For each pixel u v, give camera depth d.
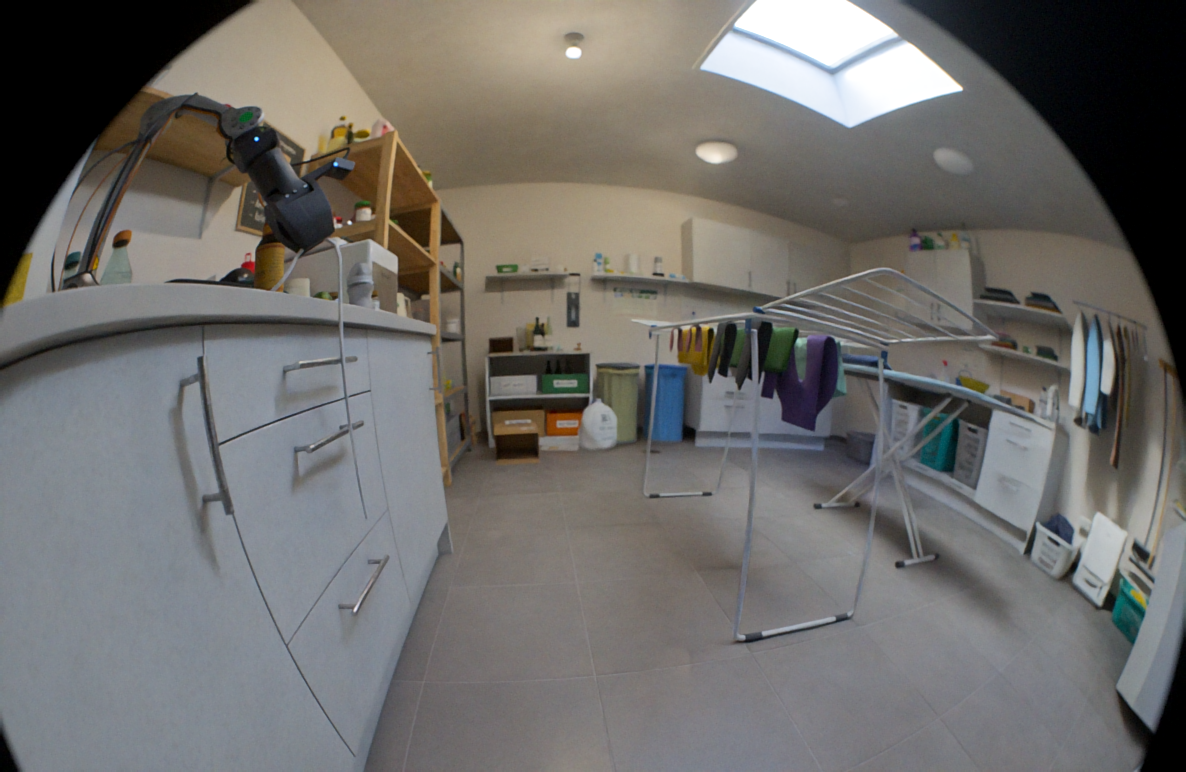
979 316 1.564
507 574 1.414
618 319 3.256
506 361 3.301
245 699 0.302
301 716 0.410
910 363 2.653
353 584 0.656
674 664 0.988
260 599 0.373
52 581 0.069
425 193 1.450
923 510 1.992
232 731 0.262
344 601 0.612
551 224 2.809
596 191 2.692
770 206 2.619
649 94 1.212
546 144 1.894
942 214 1.384
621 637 1.098
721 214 2.843
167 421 0.214
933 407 2.458
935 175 0.960
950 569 1.299
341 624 0.588
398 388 0.926
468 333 3.163
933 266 1.770
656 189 2.691
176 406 0.224
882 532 1.697
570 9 0.494
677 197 2.755
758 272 2.868
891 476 2.709
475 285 2.982
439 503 1.372
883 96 0.570
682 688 0.906
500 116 1.455
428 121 1.365
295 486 0.474
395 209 1.568
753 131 1.415
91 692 0.087
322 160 0.803
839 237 2.874
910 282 0.391
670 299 3.209
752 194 2.447
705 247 2.752
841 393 1.101
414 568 1.043
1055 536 0.994
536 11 0.498
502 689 0.909
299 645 0.447
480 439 3.536
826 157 1.438
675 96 1.197
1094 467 0.777
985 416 1.862
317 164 0.807
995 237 1.084
